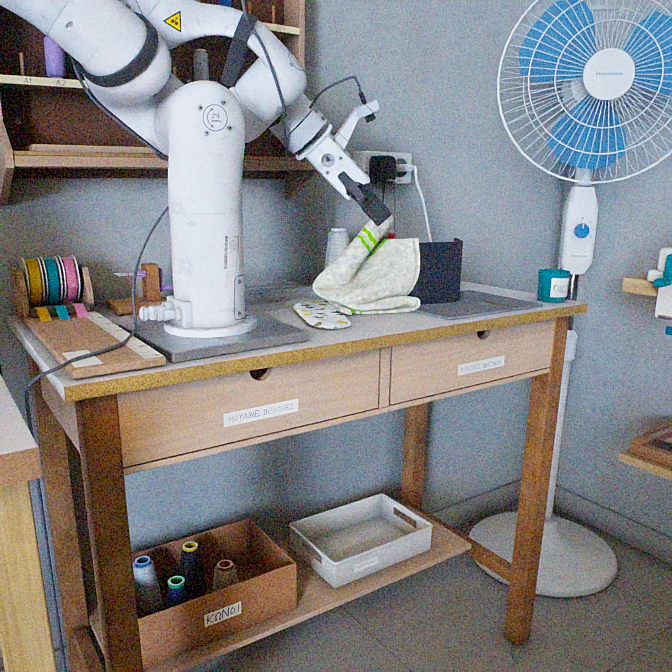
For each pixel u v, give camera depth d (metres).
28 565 0.552
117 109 0.805
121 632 0.769
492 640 1.316
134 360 0.694
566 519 1.800
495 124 1.501
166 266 1.135
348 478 1.504
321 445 1.434
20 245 0.994
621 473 1.671
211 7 0.784
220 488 1.310
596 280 1.653
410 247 1.034
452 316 0.971
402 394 0.941
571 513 1.819
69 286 0.954
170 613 1.010
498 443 1.796
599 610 1.407
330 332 0.881
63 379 0.665
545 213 1.677
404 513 1.406
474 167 1.495
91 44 0.674
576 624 1.362
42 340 0.798
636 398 1.604
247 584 1.084
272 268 1.257
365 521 1.458
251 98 0.833
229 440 0.793
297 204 1.254
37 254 1.011
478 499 1.794
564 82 1.340
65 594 1.093
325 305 1.032
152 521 1.240
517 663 1.250
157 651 1.013
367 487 1.546
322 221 1.296
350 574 1.231
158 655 1.016
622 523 1.681
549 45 1.198
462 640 1.317
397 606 1.427
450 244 1.056
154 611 1.123
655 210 1.491
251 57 1.123
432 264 1.054
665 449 1.313
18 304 0.950
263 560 1.251
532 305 1.064
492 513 1.836
